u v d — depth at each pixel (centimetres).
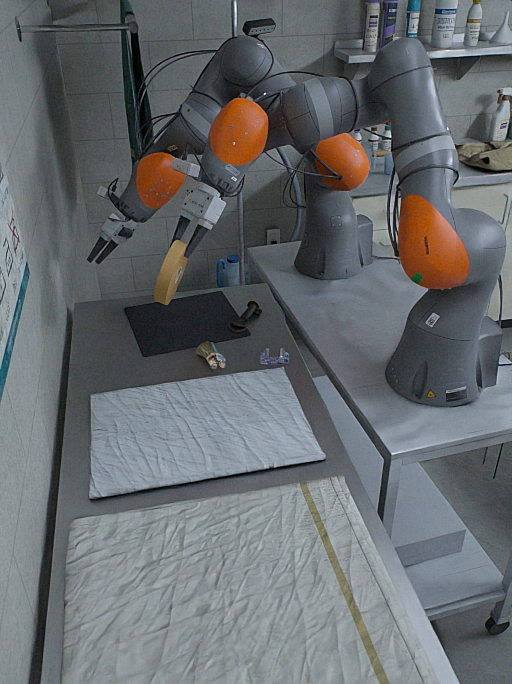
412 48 136.7
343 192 205.7
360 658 97.7
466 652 189.7
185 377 161.8
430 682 94.7
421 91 136.9
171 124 172.7
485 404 151.6
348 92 143.1
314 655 98.2
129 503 125.7
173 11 277.0
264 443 139.5
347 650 98.9
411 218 136.4
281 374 161.9
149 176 172.2
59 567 113.2
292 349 172.3
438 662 97.8
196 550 115.1
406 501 197.2
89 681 94.7
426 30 302.8
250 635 101.1
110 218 171.3
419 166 138.3
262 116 142.0
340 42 296.2
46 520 125.1
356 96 144.1
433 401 150.5
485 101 327.3
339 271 207.3
